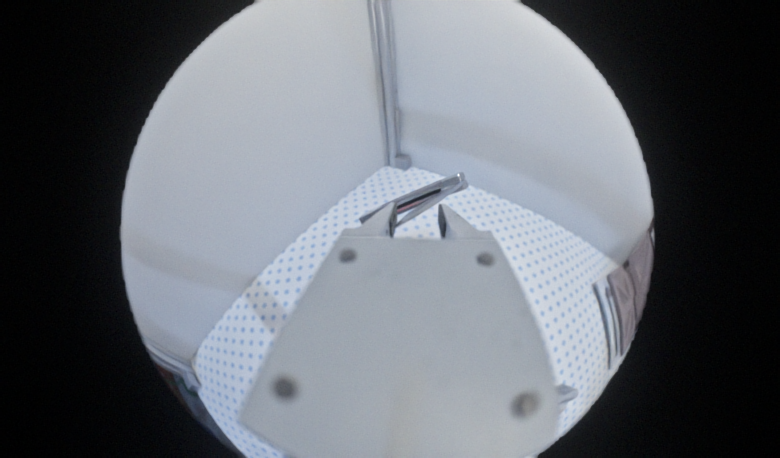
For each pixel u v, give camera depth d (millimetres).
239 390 186
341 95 329
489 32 177
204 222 211
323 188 418
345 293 51
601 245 287
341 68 288
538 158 315
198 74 86
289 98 246
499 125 328
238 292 311
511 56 196
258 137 239
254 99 197
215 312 265
